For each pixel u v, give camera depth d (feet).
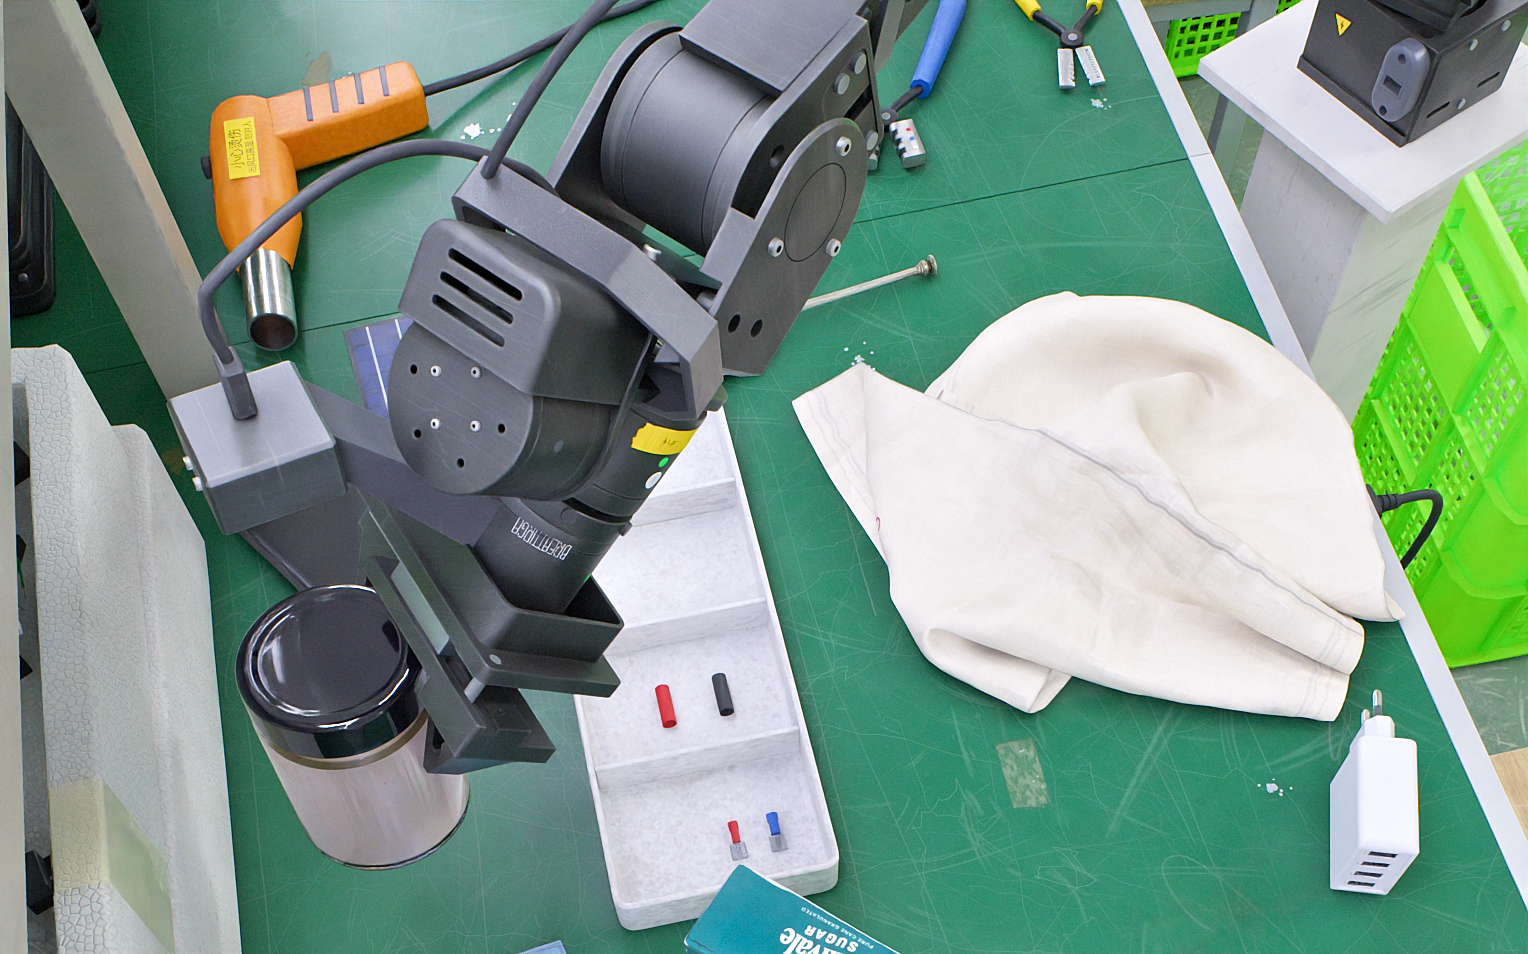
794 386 2.974
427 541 1.880
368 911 2.597
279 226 1.505
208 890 2.451
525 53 3.344
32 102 2.437
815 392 2.933
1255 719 2.639
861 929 2.532
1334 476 2.762
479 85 3.342
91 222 2.646
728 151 1.587
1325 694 2.593
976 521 2.749
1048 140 3.183
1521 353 4.537
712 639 2.749
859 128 1.695
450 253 1.542
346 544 2.810
